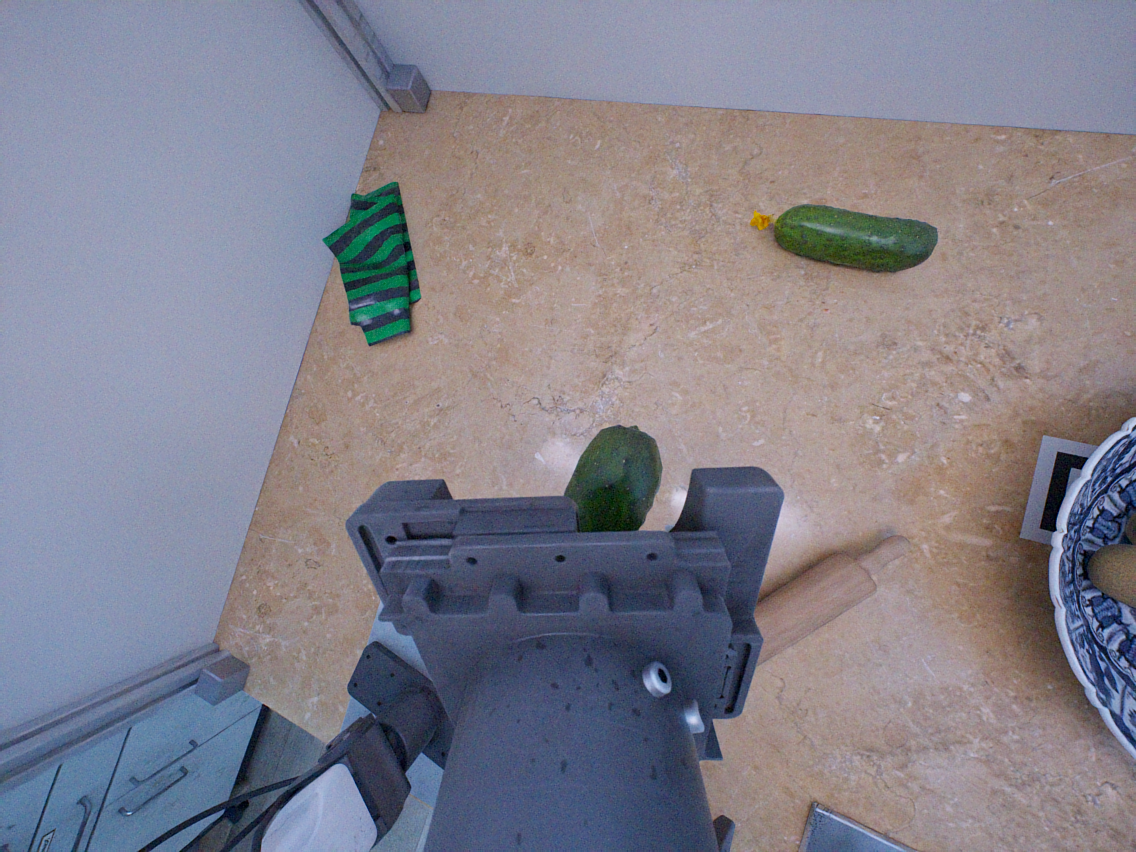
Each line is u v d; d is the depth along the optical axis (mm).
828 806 337
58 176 288
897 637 336
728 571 76
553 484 422
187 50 334
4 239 274
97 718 381
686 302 406
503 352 451
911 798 324
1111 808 295
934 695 327
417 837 1247
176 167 348
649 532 75
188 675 457
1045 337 331
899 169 369
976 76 321
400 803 299
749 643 105
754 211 386
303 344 516
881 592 342
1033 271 337
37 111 272
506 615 77
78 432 337
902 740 329
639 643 80
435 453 460
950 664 326
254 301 443
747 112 408
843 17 309
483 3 381
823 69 350
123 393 358
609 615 75
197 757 1131
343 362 504
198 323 398
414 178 504
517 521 83
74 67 281
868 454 354
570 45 397
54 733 355
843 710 341
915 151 367
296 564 493
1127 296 320
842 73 348
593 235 437
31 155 275
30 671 351
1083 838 297
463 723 74
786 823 343
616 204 434
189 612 473
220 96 363
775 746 351
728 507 90
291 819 250
